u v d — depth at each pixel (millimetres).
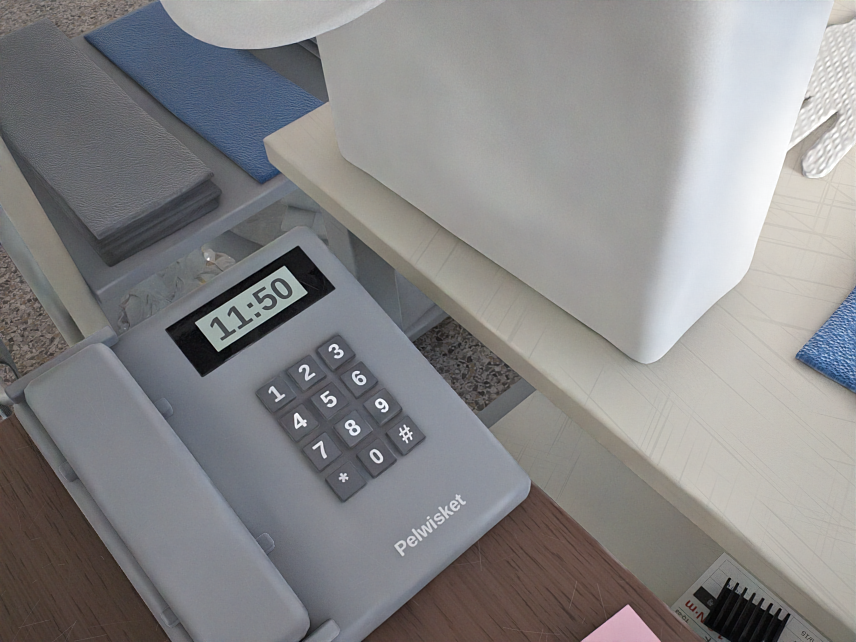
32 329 1546
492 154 483
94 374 414
